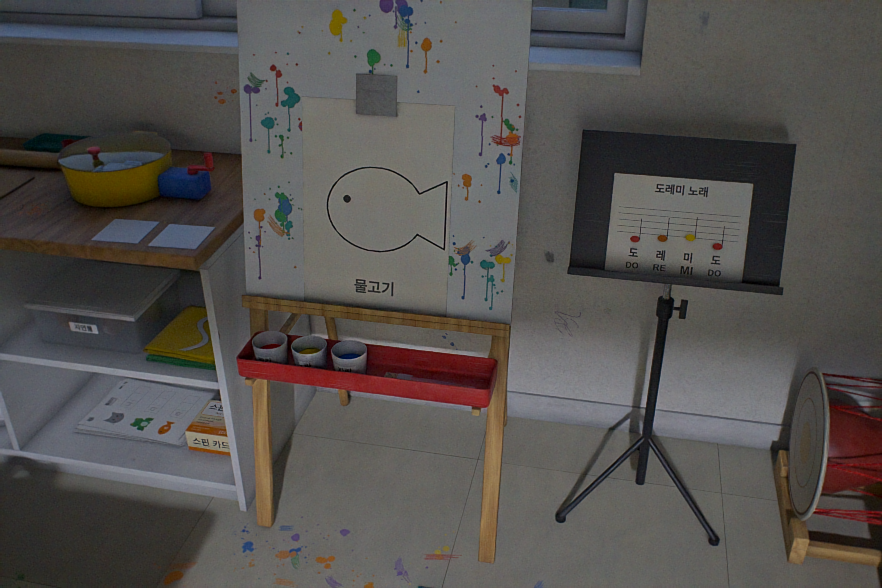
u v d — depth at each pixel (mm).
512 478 2139
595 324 2164
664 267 1677
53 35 2099
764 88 1799
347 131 1657
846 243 1923
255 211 1750
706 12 1750
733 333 2094
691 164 1655
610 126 1909
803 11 1710
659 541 1954
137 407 2253
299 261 1763
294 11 1610
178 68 2065
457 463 2188
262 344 1802
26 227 1776
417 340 2306
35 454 2108
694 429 2244
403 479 2138
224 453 2097
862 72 1742
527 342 2234
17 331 2062
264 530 1990
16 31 2140
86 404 2279
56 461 2103
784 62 1765
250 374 1753
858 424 1822
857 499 2065
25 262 2065
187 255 1664
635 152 1674
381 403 2406
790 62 1762
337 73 1629
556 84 1889
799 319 2038
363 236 1715
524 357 2259
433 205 1665
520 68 1555
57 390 2239
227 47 1991
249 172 1727
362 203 1694
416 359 1776
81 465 2090
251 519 2021
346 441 2265
